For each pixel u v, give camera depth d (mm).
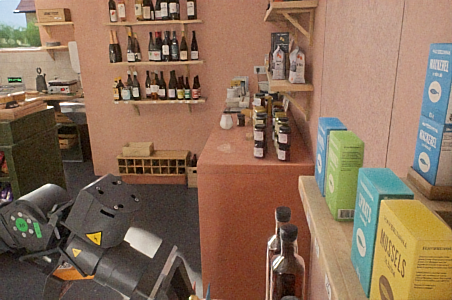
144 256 473
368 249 328
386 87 828
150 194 3846
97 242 429
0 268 2663
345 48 1212
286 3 1744
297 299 648
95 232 423
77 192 3951
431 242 231
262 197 1890
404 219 259
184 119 4103
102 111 4174
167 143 4211
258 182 1867
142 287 425
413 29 685
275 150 2051
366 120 978
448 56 480
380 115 868
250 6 3675
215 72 3909
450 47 476
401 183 319
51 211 428
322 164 540
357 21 1069
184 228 3143
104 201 414
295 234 667
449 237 235
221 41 3806
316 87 1789
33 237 446
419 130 565
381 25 863
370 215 322
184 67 3927
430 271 237
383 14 850
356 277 363
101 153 4335
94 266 448
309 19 2037
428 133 535
